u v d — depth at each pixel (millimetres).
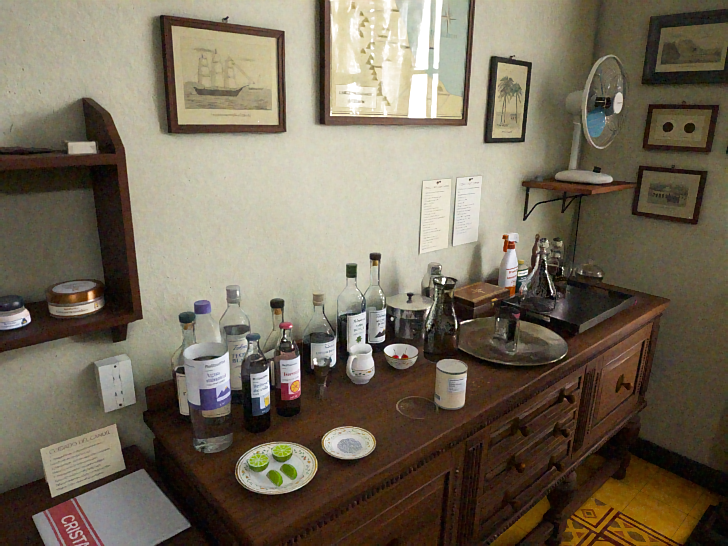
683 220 2119
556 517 1880
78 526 956
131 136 1085
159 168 1139
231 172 1257
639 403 2166
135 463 1151
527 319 1830
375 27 1429
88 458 1085
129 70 1052
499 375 1423
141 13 1042
